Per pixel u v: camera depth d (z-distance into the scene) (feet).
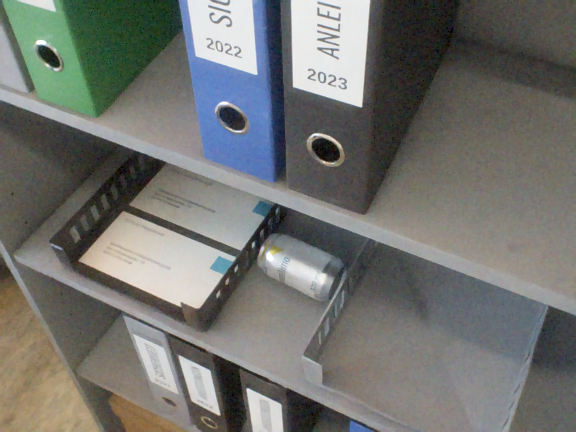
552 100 2.237
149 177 3.680
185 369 3.415
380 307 3.112
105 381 4.211
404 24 1.646
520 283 1.775
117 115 2.219
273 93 1.777
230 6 1.608
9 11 2.026
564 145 2.096
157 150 2.134
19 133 3.129
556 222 1.893
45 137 3.295
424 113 2.203
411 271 3.243
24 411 5.668
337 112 1.686
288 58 1.635
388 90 1.706
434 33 2.073
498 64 2.367
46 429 5.562
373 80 1.565
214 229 3.430
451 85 2.295
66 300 3.924
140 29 2.282
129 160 3.497
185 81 2.331
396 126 1.956
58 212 3.541
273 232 3.400
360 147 1.736
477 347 2.969
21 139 3.153
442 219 1.907
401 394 2.830
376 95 1.601
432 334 3.015
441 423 2.745
